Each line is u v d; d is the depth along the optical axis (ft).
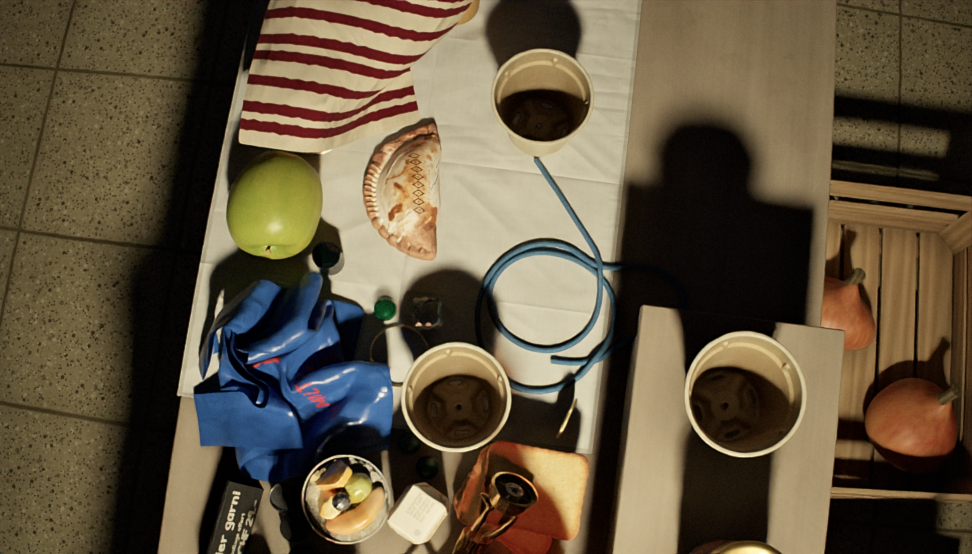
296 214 3.352
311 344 3.404
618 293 3.572
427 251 3.560
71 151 6.301
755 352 2.872
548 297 3.568
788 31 3.757
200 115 6.338
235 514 3.310
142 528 5.857
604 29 3.755
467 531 3.242
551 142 3.379
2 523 5.857
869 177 6.242
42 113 6.353
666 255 3.596
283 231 3.344
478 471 3.335
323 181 3.650
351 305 3.544
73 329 6.084
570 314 3.556
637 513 2.980
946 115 6.320
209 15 6.469
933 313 5.727
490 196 3.636
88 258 6.168
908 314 5.727
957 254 5.748
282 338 3.258
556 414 3.492
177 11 6.477
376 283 3.580
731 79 3.720
